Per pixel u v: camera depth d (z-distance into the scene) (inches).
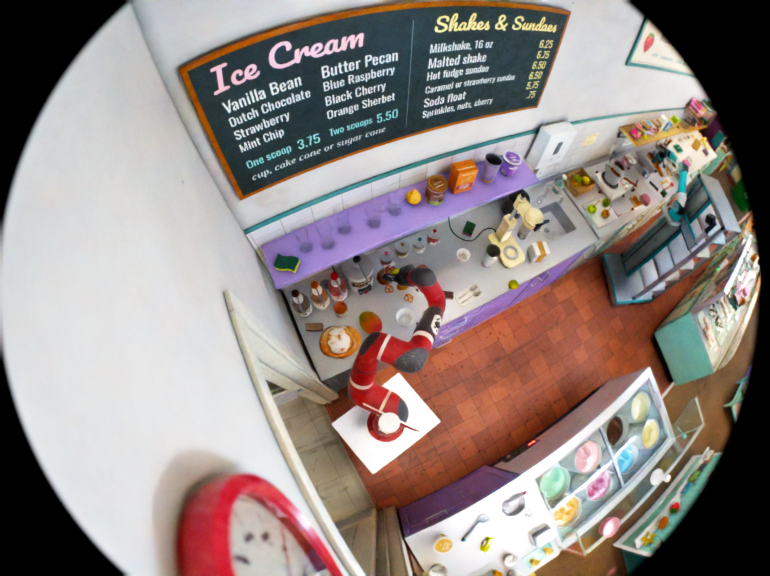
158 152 22.26
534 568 55.60
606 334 114.27
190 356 16.90
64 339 6.86
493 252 82.85
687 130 91.09
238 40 28.64
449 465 99.08
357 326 79.96
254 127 39.85
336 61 36.12
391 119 49.83
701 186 66.27
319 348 78.01
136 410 9.54
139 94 19.20
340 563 20.65
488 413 105.23
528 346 113.46
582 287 121.74
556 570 79.40
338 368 76.33
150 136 20.84
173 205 23.18
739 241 89.93
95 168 11.30
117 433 7.75
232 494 10.22
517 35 40.43
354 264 75.99
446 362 111.95
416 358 49.74
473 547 59.67
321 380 75.28
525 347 113.35
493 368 110.89
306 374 61.62
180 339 16.49
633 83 63.90
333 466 99.22
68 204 8.63
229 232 44.80
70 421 5.72
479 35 39.01
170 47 24.55
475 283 83.87
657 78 63.92
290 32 29.56
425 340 52.97
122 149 14.98
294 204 60.48
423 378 110.06
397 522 74.47
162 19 20.75
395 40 36.15
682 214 74.79
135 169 16.69
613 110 74.42
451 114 53.93
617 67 55.86
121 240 13.01
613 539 81.17
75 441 5.54
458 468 98.58
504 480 71.25
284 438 25.16
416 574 45.32
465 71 45.43
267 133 41.85
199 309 21.61
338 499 94.93
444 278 84.37
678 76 64.97
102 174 12.02
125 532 5.33
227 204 51.64
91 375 7.70
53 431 4.81
